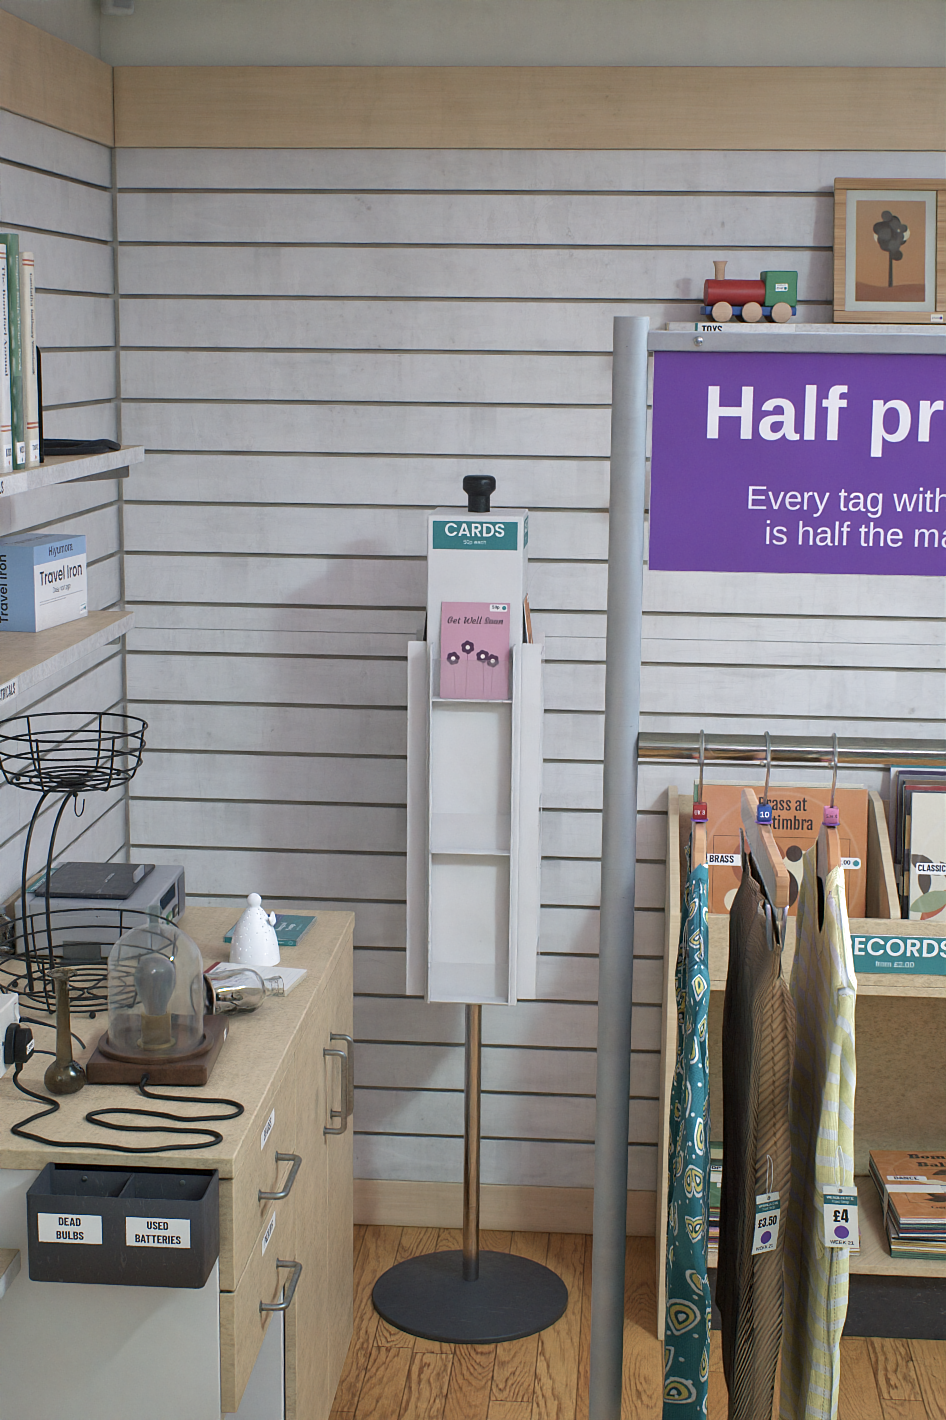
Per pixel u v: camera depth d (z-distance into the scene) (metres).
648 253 3.899
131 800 4.176
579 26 3.851
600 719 4.069
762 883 2.010
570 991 4.176
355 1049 4.234
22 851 3.485
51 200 3.560
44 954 3.235
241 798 4.156
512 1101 4.229
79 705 3.825
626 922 1.925
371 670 4.087
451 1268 4.037
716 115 3.832
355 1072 4.243
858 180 3.788
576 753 4.086
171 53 3.917
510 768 3.695
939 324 3.785
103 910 3.214
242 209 3.942
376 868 4.160
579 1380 3.665
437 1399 3.595
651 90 3.833
